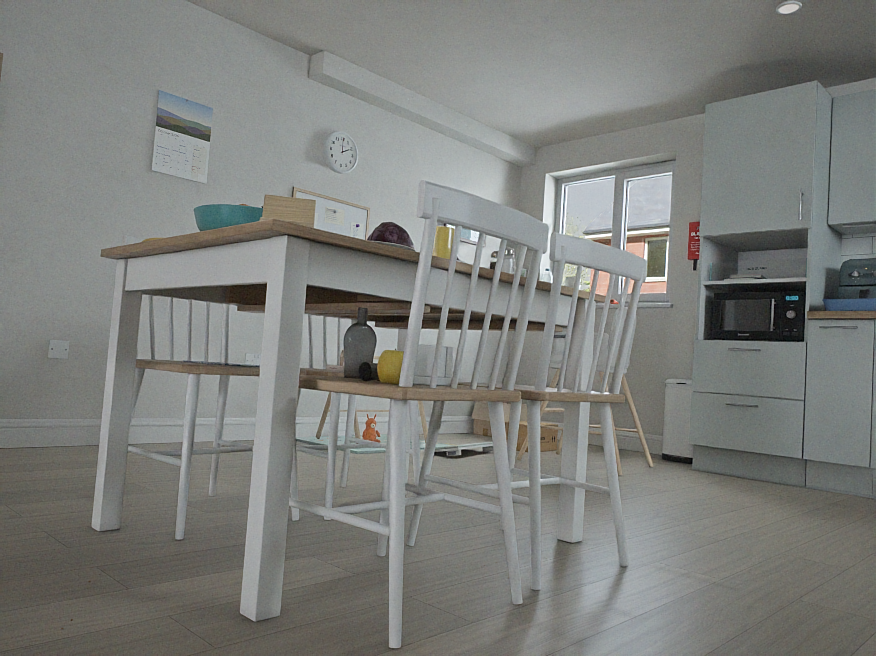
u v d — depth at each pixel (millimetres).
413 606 1422
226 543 1791
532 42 3853
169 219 3603
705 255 4048
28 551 1609
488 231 1346
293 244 1332
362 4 3569
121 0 3417
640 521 2431
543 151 5610
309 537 1907
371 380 1521
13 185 3089
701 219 4018
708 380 3907
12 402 3095
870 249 3929
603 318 1769
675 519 2510
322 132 4296
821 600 1657
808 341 3564
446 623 1341
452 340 5169
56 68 3209
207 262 1548
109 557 1606
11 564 1509
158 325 3567
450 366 1487
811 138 3641
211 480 2347
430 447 1891
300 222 1420
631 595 1594
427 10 3584
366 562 1709
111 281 3397
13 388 3097
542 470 3529
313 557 1720
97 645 1137
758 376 3721
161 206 3572
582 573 1743
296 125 4158
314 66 4185
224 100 3819
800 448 3546
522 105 4776
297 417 4181
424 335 4956
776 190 3741
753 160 3841
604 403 1871
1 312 3061
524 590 1576
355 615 1350
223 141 3817
